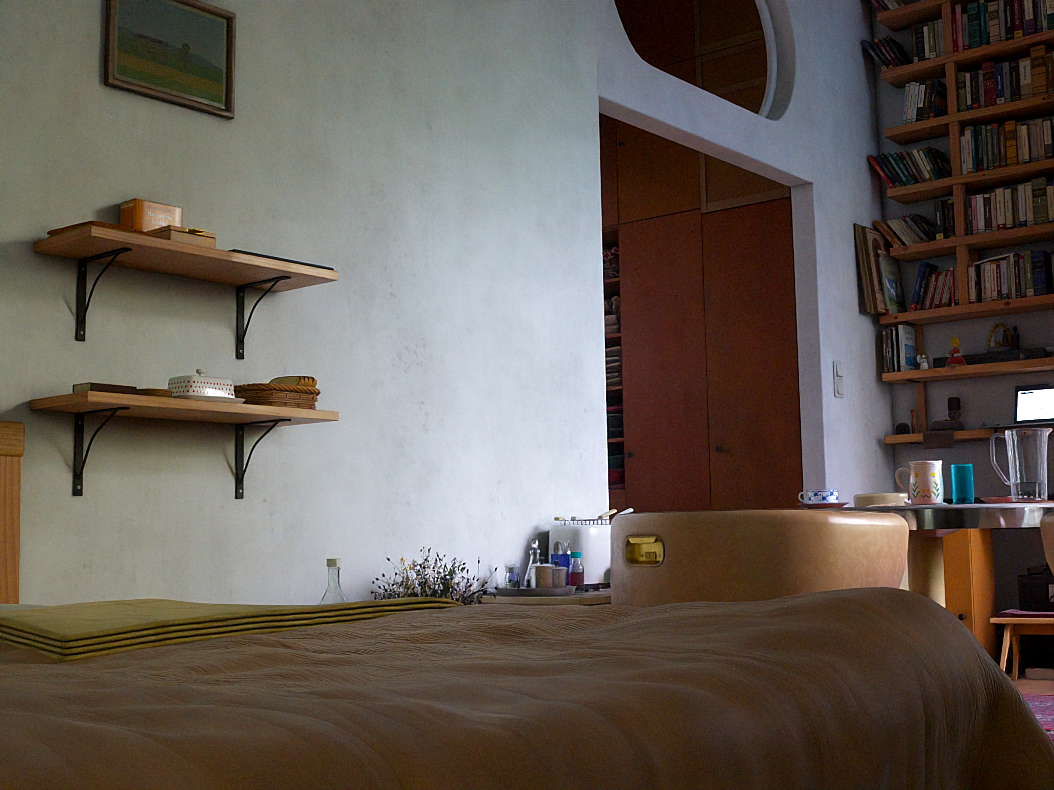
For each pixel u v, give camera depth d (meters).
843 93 6.465
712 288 6.600
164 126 3.157
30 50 2.897
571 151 4.396
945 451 6.399
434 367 3.806
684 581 3.036
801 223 6.163
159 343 3.097
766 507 6.320
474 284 3.969
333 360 3.512
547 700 0.980
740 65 6.587
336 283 3.542
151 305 3.089
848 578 3.025
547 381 4.197
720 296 6.567
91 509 2.923
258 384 3.067
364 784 0.735
